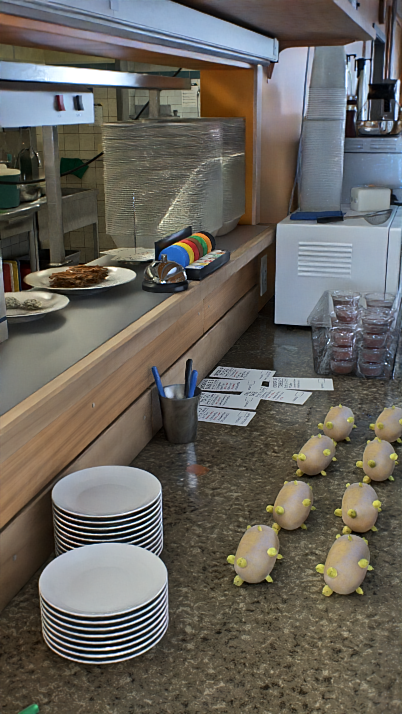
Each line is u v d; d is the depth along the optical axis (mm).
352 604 982
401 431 1432
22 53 6743
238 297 2067
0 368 1005
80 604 872
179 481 1306
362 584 1022
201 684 848
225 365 1885
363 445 1438
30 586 1023
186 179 1705
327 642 913
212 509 1215
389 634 926
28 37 1051
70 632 847
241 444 1446
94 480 1099
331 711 809
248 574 1000
